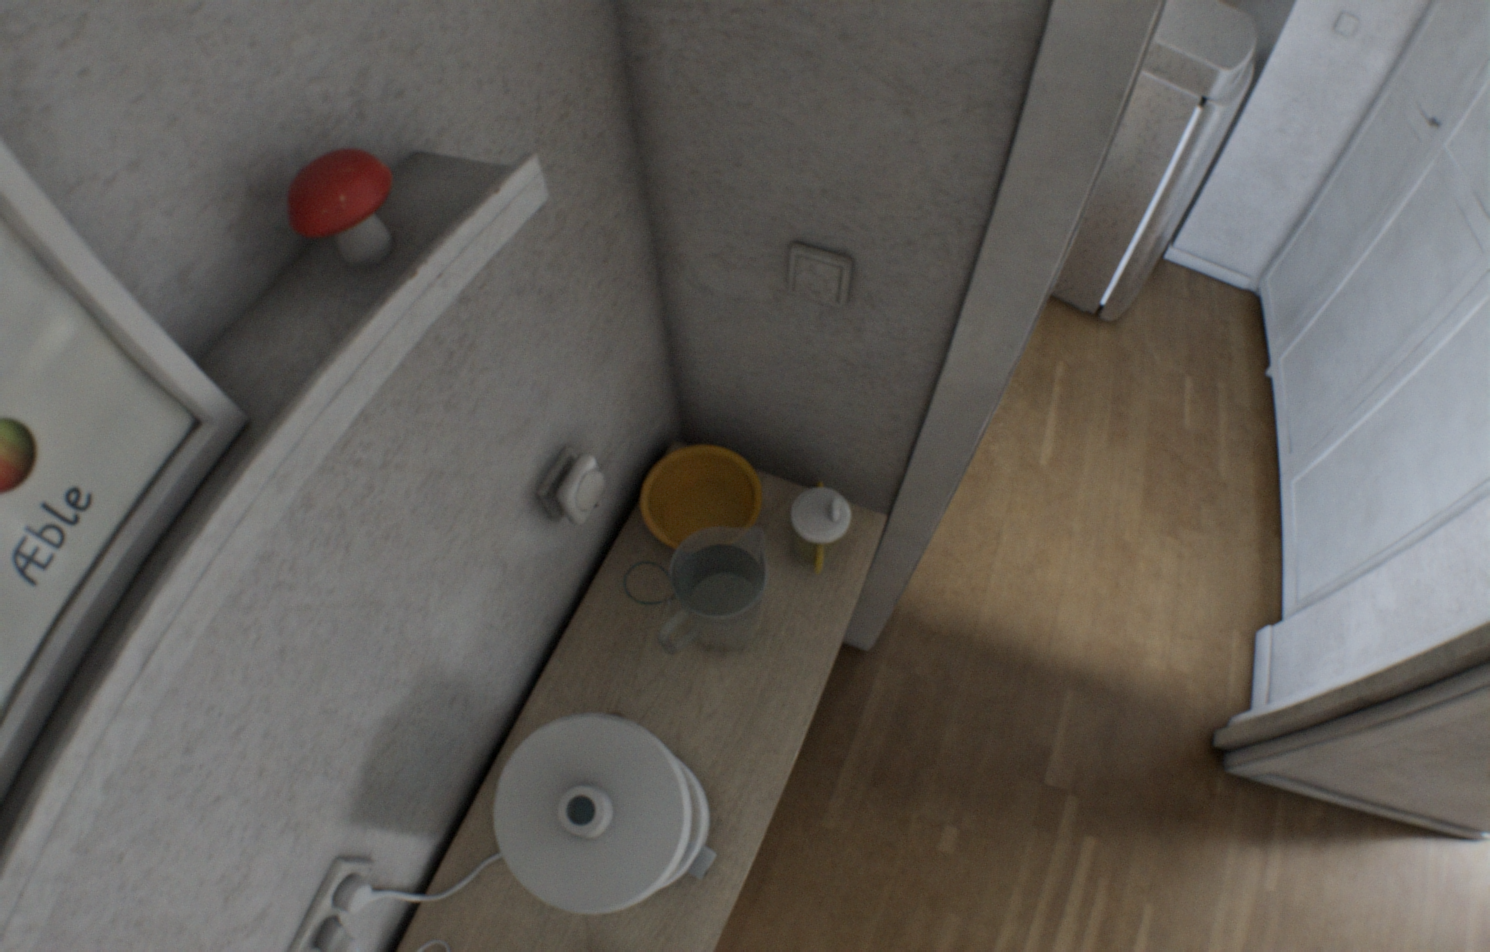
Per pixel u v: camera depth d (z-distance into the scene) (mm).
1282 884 1160
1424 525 1023
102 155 192
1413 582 985
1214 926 1133
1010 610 1586
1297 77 1552
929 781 1373
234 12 220
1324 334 1628
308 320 285
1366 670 969
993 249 537
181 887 316
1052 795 1338
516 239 498
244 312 293
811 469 987
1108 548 1667
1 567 161
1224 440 1849
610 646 800
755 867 1284
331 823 471
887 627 1574
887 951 1178
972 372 669
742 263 696
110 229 208
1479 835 1076
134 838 278
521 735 739
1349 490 1340
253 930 389
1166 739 1385
